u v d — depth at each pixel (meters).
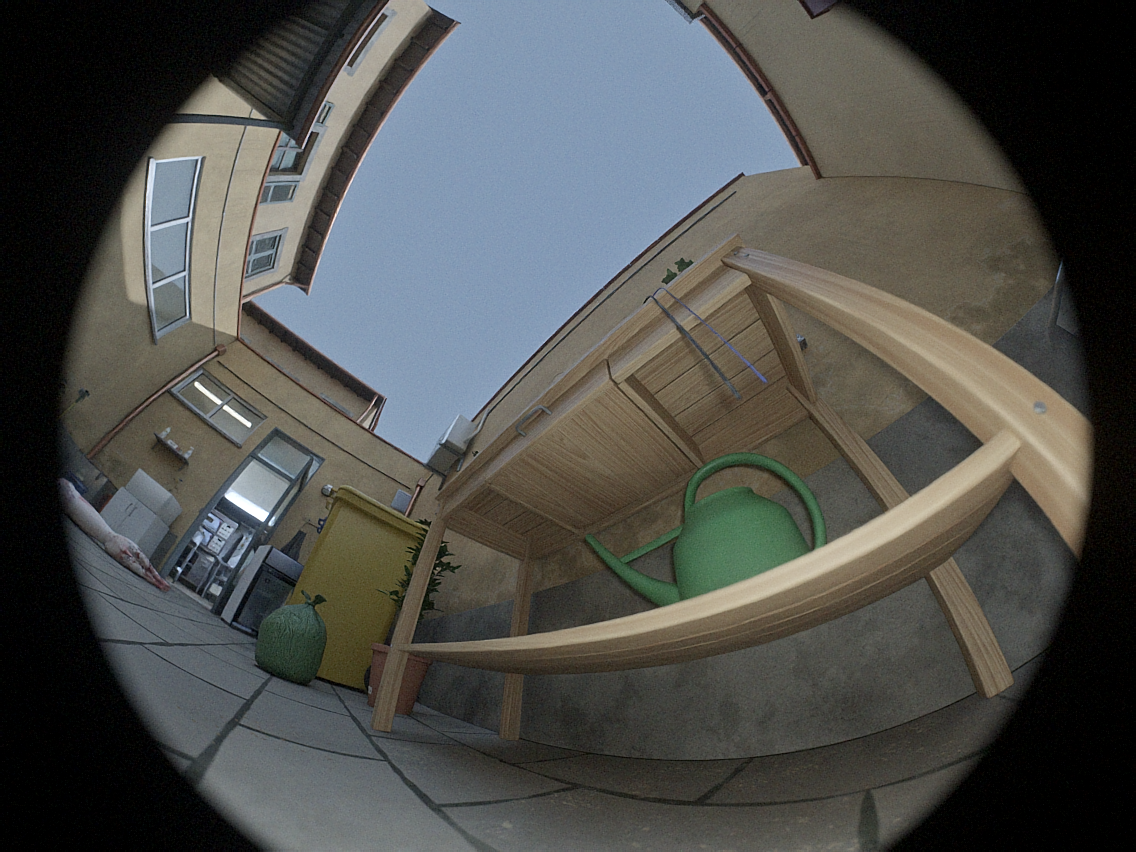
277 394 3.557
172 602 0.645
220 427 2.638
